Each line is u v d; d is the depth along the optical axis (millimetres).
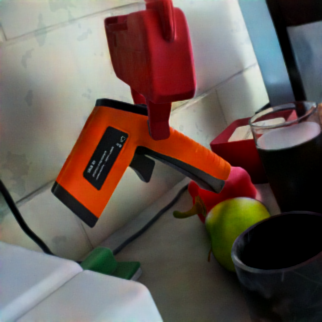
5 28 529
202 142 816
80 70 618
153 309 113
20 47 546
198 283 443
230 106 891
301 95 690
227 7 911
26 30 553
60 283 128
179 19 311
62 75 595
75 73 612
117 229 654
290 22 644
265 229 330
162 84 314
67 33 603
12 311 116
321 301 266
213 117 846
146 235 597
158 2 305
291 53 668
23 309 118
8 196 375
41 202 561
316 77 728
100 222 631
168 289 451
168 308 417
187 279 457
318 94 729
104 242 620
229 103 889
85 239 610
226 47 895
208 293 419
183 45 312
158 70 311
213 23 867
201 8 840
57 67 589
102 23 652
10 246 164
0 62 524
